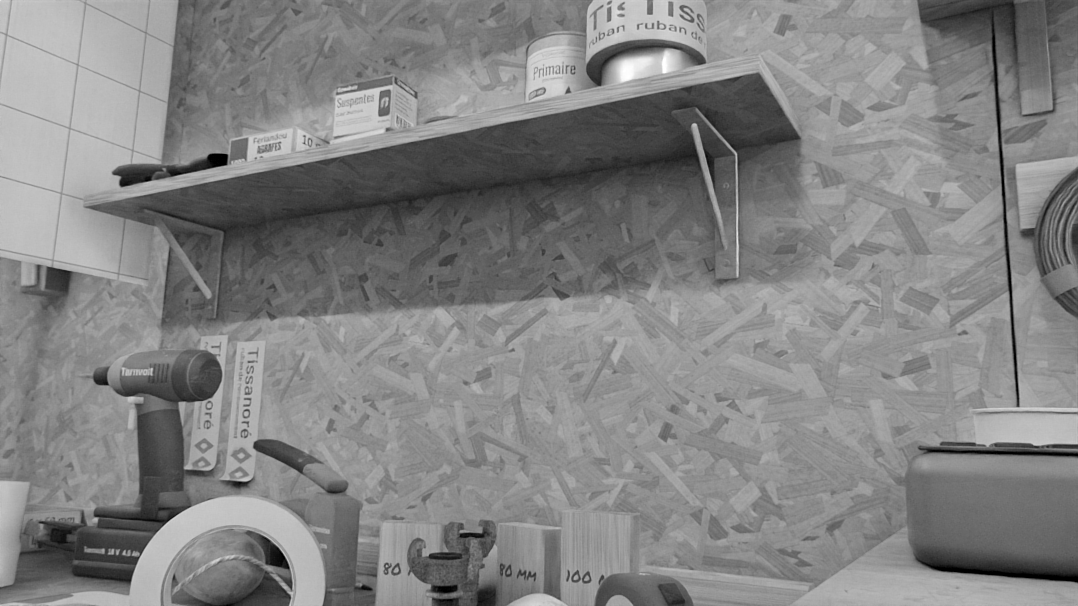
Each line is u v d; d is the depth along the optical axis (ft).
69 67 3.957
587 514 2.145
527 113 2.633
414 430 3.352
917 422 2.433
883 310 2.530
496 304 3.249
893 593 0.855
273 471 3.710
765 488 2.621
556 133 2.747
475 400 3.227
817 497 2.539
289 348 3.784
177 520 1.676
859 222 2.607
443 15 3.635
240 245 4.067
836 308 2.600
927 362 2.446
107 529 2.871
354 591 2.724
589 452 2.947
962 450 1.051
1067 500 0.972
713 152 2.808
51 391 4.670
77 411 4.518
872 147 2.624
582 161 3.012
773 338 2.684
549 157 2.979
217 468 3.895
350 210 3.730
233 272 4.061
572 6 3.295
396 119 3.318
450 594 1.850
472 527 3.141
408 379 3.409
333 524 2.441
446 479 3.236
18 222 3.708
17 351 4.909
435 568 1.849
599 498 2.899
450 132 2.781
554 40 2.876
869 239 2.583
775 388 2.655
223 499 1.700
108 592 2.587
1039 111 2.390
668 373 2.845
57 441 4.565
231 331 3.999
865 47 2.686
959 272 2.441
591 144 2.839
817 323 2.622
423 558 1.863
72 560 3.035
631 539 2.097
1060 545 0.968
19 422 4.779
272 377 3.809
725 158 2.849
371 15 3.862
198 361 2.925
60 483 4.489
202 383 2.924
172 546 1.667
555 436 3.025
